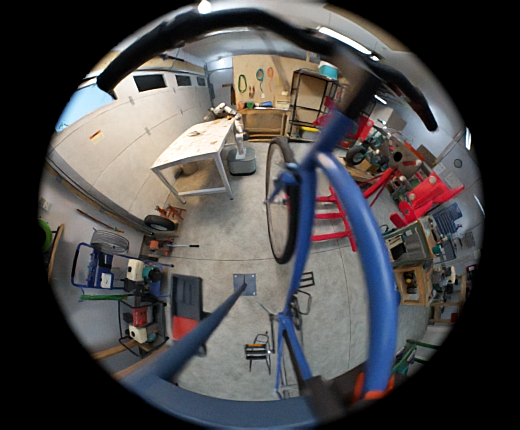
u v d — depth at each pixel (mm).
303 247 214
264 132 2534
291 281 267
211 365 415
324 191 1576
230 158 1488
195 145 892
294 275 251
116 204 574
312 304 827
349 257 1055
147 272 619
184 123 1600
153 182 1143
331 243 1158
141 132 716
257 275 999
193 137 1039
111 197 506
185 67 805
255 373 400
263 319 768
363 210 72
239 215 1340
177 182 1675
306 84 1308
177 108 1226
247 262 1064
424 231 367
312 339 614
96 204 345
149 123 785
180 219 1294
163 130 1106
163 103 857
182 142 991
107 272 339
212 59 1230
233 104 3094
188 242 1142
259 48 923
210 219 1305
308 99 1640
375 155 1015
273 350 240
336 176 99
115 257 511
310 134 2209
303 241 210
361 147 958
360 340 472
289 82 1317
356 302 763
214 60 1318
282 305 842
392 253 792
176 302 250
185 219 1297
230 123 1249
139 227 877
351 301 782
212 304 821
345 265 1011
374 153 1010
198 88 1589
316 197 180
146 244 952
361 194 79
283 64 945
